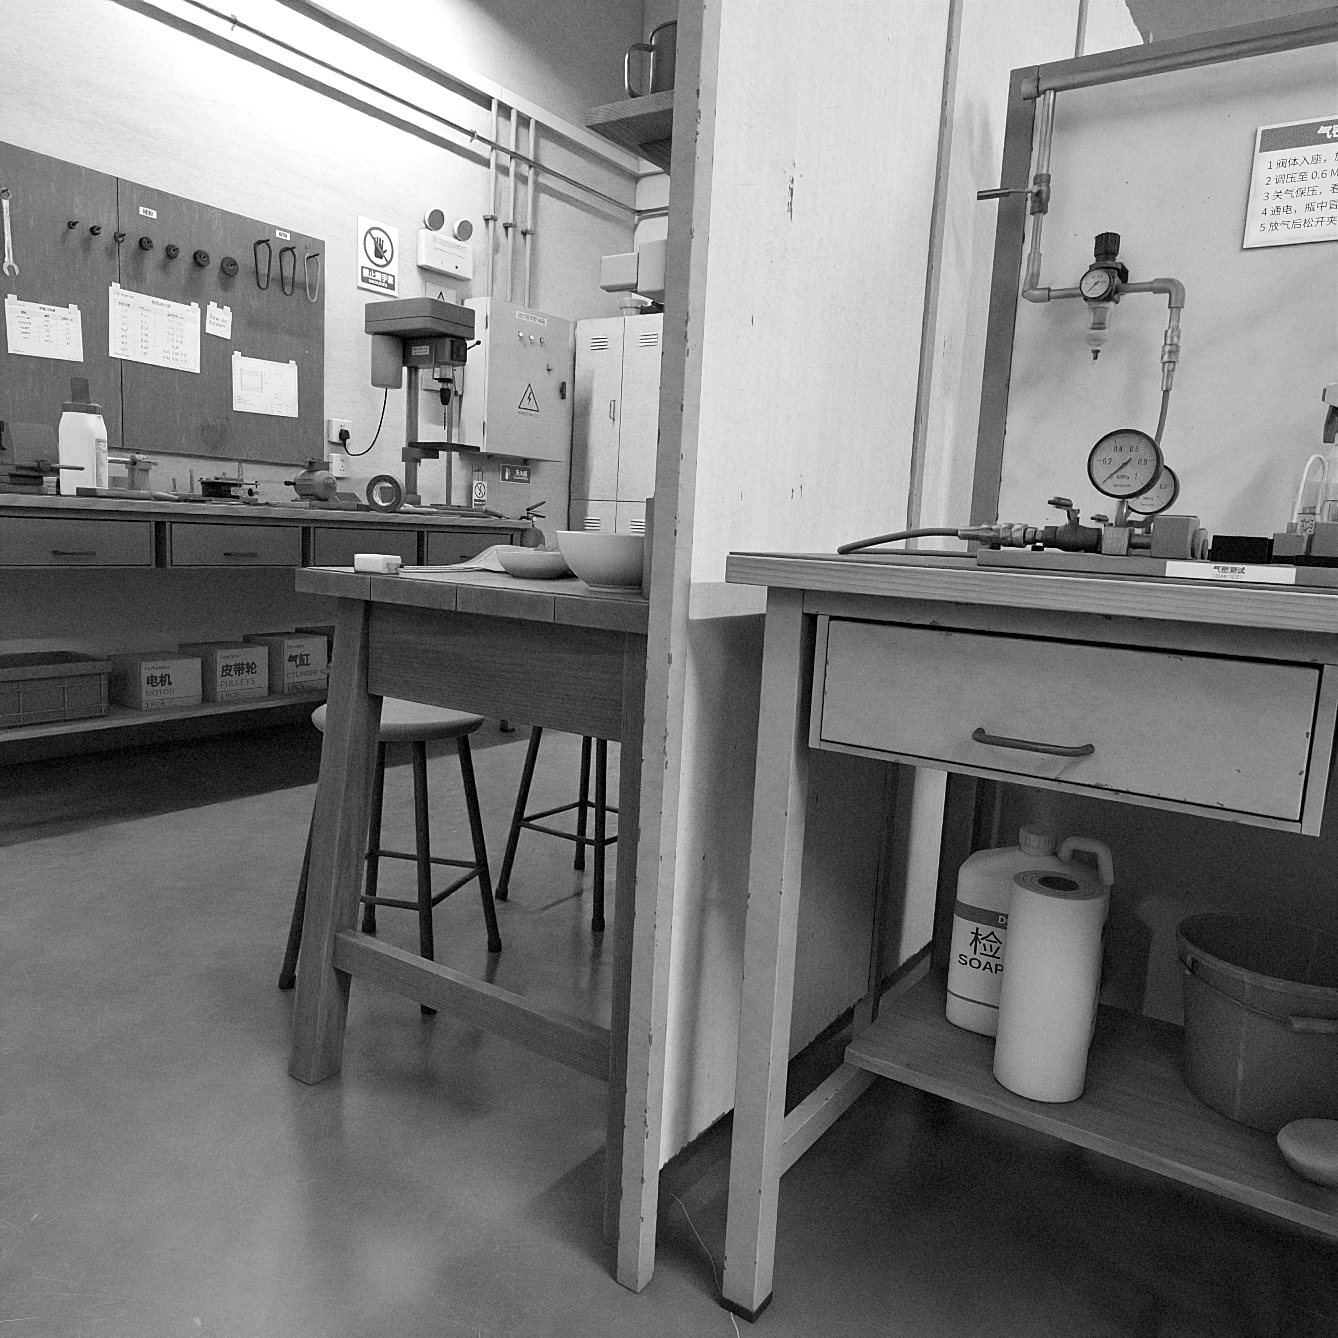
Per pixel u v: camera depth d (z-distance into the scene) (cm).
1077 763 84.9
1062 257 148.5
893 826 158.9
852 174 123.5
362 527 334.0
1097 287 138.1
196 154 341.8
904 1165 137.4
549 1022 125.4
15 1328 102.9
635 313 513.7
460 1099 147.5
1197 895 145.8
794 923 105.1
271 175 364.8
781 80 107.8
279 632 376.9
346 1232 119.1
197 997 173.8
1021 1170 137.7
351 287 397.7
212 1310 106.5
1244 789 78.3
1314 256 131.8
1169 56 134.9
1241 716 78.0
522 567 142.0
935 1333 108.5
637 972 108.0
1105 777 83.8
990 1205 130.0
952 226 151.5
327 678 379.6
